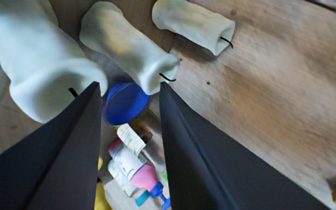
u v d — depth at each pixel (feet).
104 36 0.512
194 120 0.169
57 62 0.241
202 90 1.017
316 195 0.759
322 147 0.703
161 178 1.518
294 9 0.654
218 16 0.636
